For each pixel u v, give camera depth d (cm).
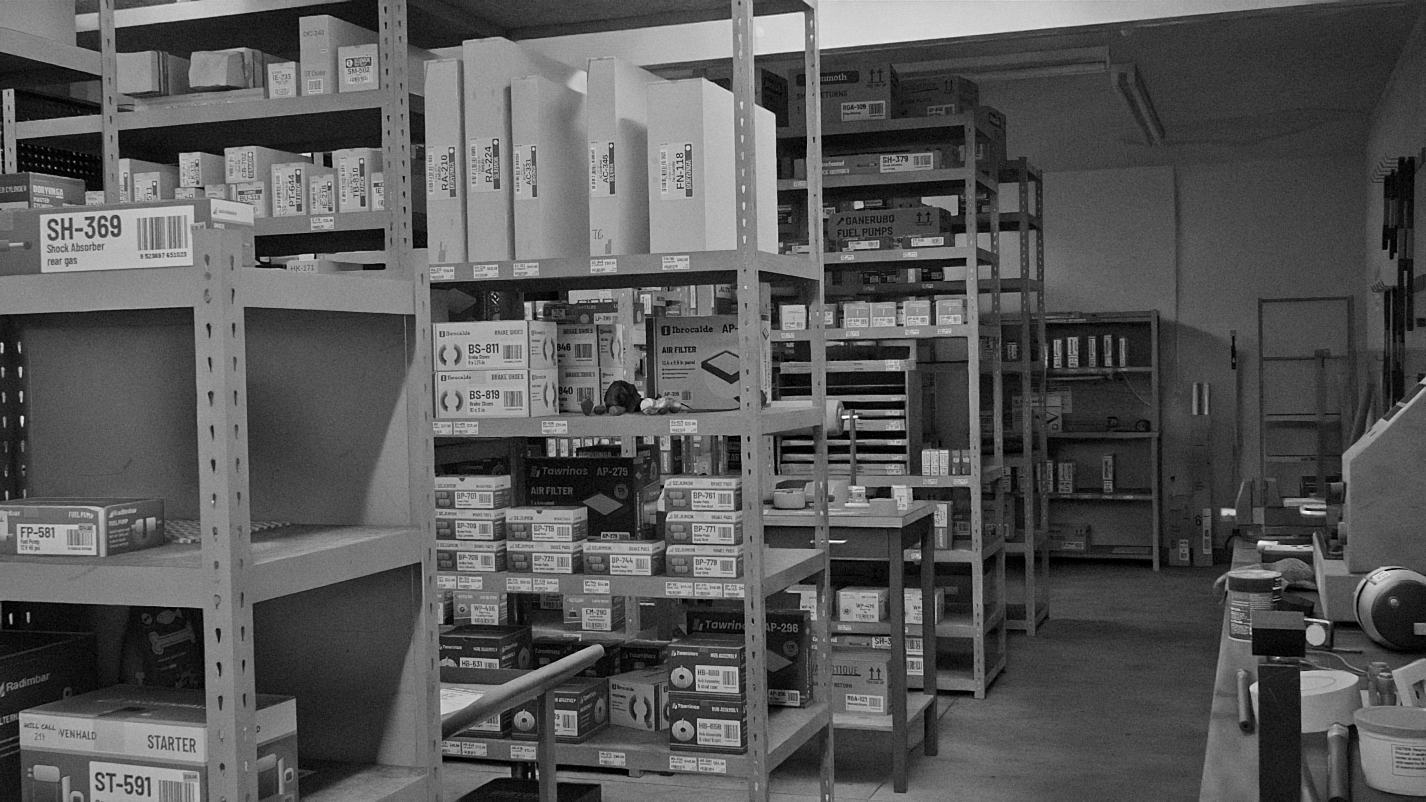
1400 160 646.9
